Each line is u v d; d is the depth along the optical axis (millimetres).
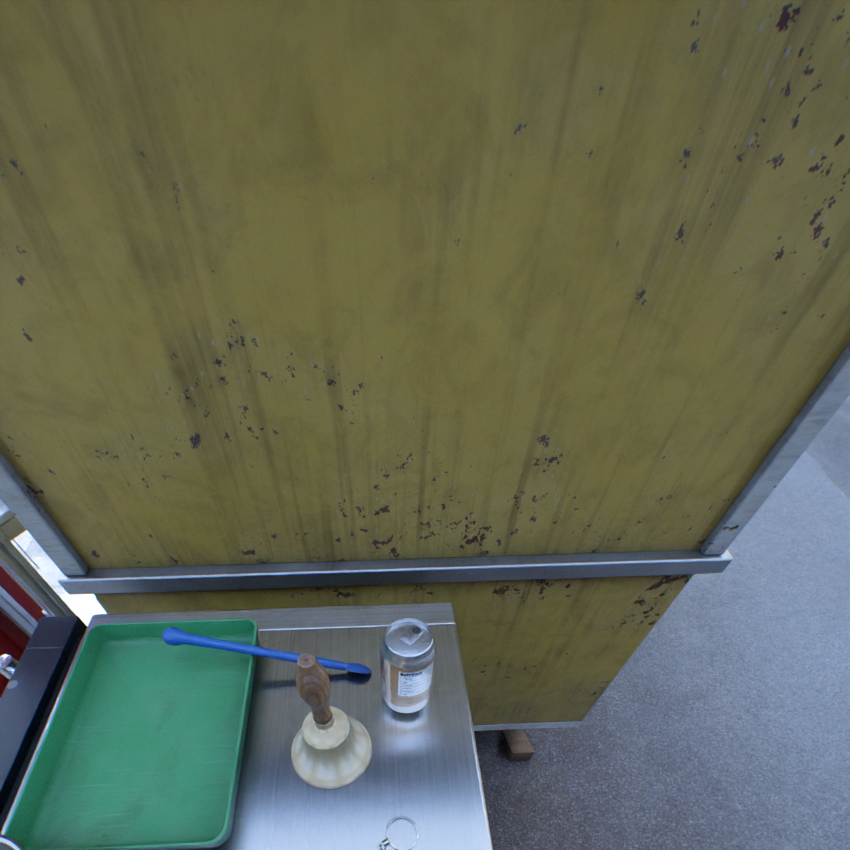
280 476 543
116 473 530
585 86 311
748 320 431
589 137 330
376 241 372
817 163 346
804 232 379
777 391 487
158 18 282
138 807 417
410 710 460
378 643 526
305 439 507
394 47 294
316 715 374
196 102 309
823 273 403
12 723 473
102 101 307
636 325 430
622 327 431
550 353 446
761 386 482
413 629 405
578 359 452
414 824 409
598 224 369
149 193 344
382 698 485
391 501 579
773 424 517
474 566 655
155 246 369
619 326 430
